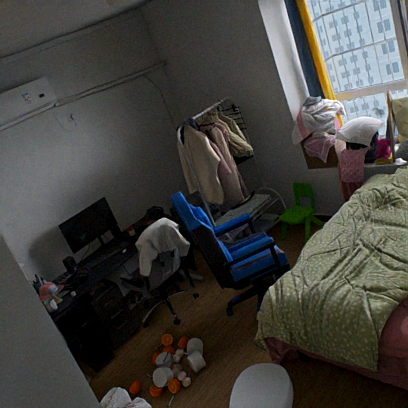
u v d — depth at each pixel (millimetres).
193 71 5208
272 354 3382
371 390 3006
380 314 2629
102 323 4290
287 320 2979
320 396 3100
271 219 5220
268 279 4173
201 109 5426
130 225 5172
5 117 4058
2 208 4242
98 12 3610
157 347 4208
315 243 3494
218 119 4687
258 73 4645
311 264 3259
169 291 4987
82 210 4476
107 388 3990
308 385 3210
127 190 5143
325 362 3328
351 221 3586
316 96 4729
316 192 4925
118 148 5063
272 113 4777
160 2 4962
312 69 4719
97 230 4582
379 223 3447
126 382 3959
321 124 4397
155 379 3662
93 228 4554
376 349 2607
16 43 3369
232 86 4945
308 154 4646
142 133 5281
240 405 2719
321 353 2912
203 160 4564
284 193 5232
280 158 5010
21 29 2640
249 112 4970
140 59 5264
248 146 4542
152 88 5378
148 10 5202
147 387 3802
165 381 3616
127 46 5146
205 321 4268
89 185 4825
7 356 2304
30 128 4411
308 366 3352
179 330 4302
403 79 4307
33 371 2391
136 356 4214
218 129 4494
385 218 3450
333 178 4692
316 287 2984
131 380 3956
